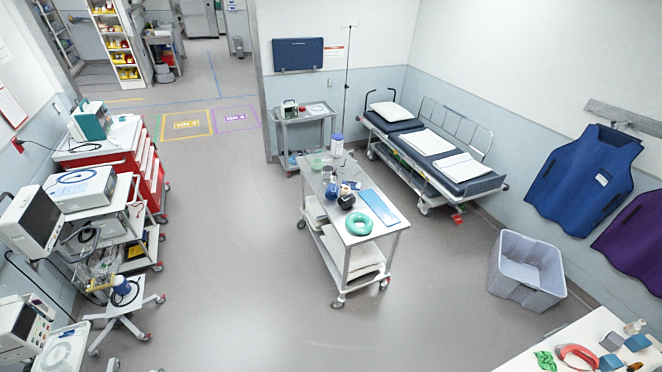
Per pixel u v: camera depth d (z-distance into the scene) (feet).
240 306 7.576
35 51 7.874
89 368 6.297
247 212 10.463
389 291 8.107
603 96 6.694
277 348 6.780
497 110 9.287
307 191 11.585
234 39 26.240
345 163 8.056
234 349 6.725
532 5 7.673
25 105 7.067
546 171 7.942
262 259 8.816
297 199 11.161
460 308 7.779
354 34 11.123
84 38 23.074
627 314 7.180
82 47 23.359
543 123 8.060
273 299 7.773
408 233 9.941
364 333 7.141
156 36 20.541
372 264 7.380
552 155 7.672
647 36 5.830
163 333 6.950
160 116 16.617
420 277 8.522
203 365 6.432
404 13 11.408
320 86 11.891
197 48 30.100
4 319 3.336
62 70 8.313
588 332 4.450
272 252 9.047
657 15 5.643
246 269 8.504
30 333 3.536
